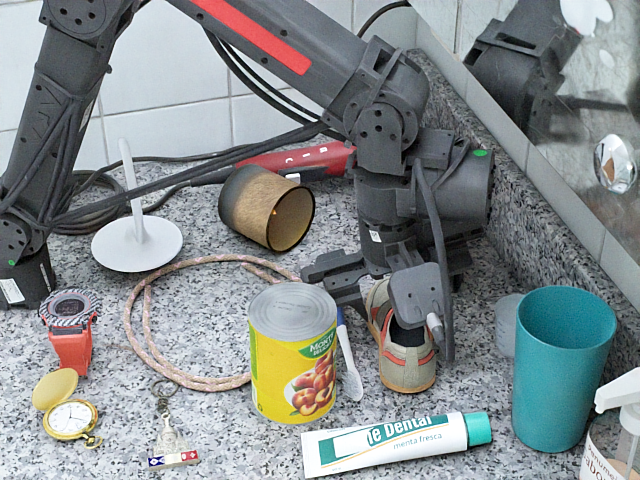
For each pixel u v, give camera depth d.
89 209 0.994
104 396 0.996
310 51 0.846
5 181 0.999
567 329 0.940
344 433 0.948
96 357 1.037
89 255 1.163
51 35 0.892
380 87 0.846
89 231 1.190
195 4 0.845
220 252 1.167
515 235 1.111
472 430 0.925
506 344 1.052
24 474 0.923
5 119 1.244
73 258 1.159
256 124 1.348
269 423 0.970
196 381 1.006
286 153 1.233
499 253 1.159
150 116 1.297
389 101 0.852
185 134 1.326
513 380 0.932
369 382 1.011
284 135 0.950
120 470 0.926
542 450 0.939
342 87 0.859
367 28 1.207
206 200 1.244
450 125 1.228
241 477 0.920
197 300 1.104
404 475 0.922
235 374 1.019
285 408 0.956
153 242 1.141
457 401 0.992
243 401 0.991
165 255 1.125
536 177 1.091
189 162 1.307
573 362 0.865
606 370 0.974
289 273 1.128
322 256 1.024
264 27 0.843
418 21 1.327
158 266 1.116
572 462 0.934
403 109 0.853
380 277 0.976
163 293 1.113
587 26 0.660
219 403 0.989
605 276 0.977
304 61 0.854
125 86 1.265
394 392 1.001
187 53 1.264
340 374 1.019
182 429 0.964
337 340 1.057
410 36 1.341
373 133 0.863
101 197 1.249
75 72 0.908
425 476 0.922
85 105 0.939
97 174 1.236
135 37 1.233
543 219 1.046
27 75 1.221
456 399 0.994
